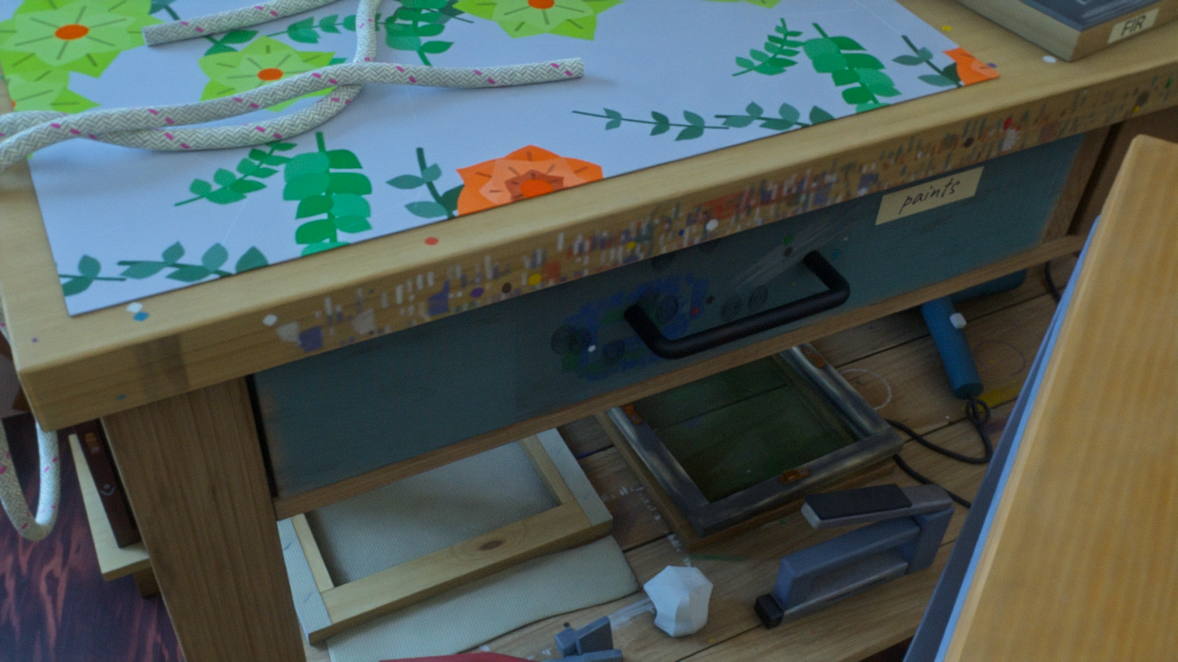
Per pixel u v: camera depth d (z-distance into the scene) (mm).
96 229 469
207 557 556
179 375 446
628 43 601
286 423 524
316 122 526
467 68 556
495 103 553
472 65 578
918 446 1219
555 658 1014
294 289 450
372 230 477
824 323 680
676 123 547
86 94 542
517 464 1174
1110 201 382
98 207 480
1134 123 687
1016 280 1382
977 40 624
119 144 503
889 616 1062
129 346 426
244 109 521
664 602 1021
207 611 582
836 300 595
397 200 493
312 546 1067
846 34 619
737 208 533
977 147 588
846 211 613
